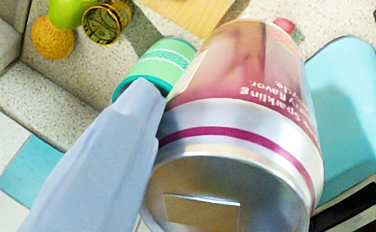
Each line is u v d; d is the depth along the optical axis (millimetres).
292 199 77
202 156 76
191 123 80
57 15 315
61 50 393
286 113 81
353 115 223
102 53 417
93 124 61
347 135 217
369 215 234
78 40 410
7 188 348
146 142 69
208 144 74
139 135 67
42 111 433
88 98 485
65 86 479
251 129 76
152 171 85
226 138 75
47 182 64
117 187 53
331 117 245
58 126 436
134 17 368
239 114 78
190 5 323
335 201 230
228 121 77
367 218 237
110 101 477
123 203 52
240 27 140
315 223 284
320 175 83
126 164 58
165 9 333
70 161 54
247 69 97
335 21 310
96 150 55
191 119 81
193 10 326
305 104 97
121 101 80
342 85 256
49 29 370
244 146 73
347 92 245
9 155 376
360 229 281
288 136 77
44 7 383
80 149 54
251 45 117
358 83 242
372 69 252
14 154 382
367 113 214
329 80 277
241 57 106
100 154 55
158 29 372
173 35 373
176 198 86
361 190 249
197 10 325
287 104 86
